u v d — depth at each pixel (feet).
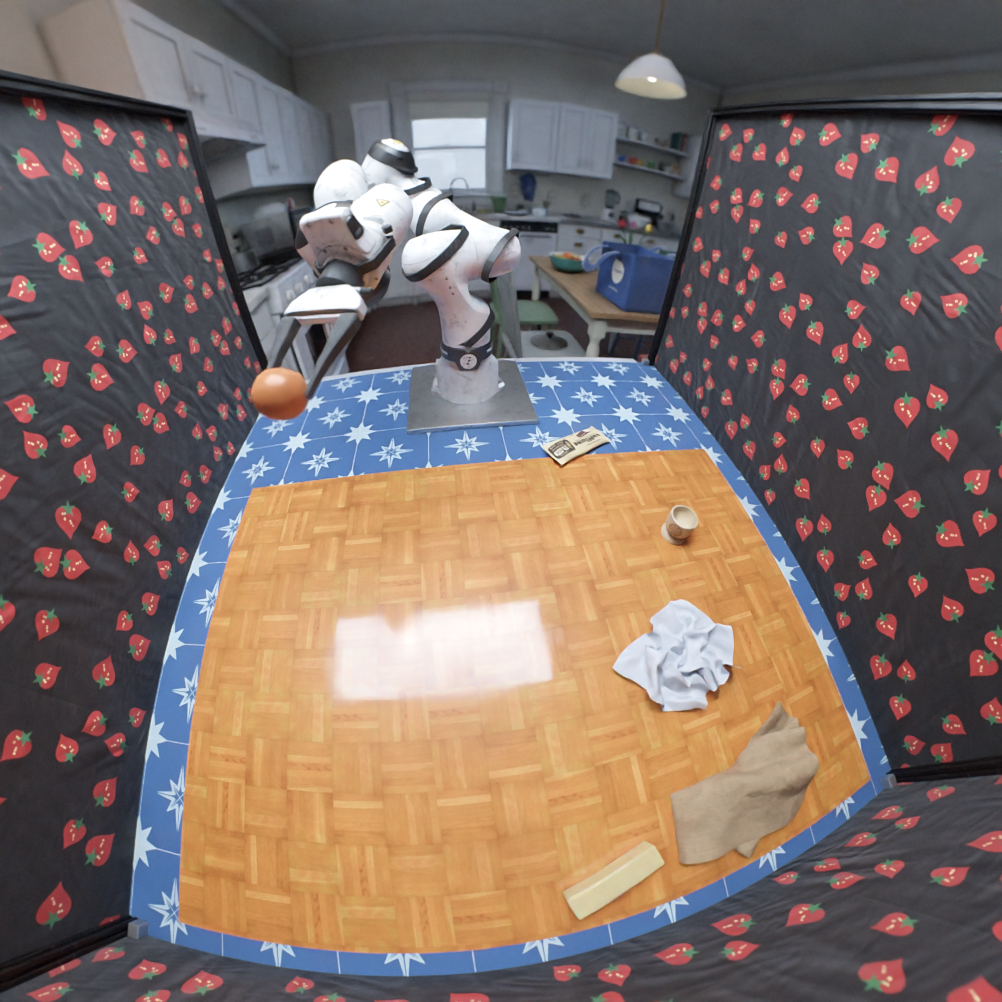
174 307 1.462
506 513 2.021
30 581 0.642
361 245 1.056
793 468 1.808
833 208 1.018
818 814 0.891
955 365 0.709
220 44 2.426
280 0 2.471
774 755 1.036
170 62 1.398
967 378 0.670
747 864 0.824
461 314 2.111
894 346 0.978
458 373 2.482
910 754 0.848
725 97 6.154
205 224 1.556
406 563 1.792
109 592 1.039
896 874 0.407
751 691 1.337
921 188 0.573
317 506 2.018
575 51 5.532
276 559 1.763
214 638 1.428
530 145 7.588
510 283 4.050
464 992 0.530
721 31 3.226
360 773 1.132
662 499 2.122
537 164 8.097
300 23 3.356
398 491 2.109
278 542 1.837
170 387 1.534
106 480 1.080
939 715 0.761
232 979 0.426
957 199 0.467
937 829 0.446
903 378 0.973
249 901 0.694
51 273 0.623
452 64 5.732
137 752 0.938
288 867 0.826
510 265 2.020
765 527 2.001
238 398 2.329
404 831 0.997
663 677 1.376
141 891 0.580
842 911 0.408
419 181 1.892
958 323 0.648
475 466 2.260
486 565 1.800
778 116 1.019
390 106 6.529
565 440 2.353
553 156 7.899
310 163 5.988
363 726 1.262
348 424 2.553
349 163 1.508
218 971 0.439
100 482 1.042
